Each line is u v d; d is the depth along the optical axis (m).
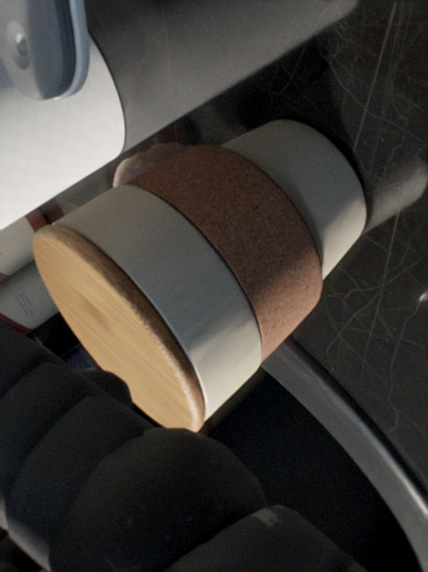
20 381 0.056
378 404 0.344
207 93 0.291
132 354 0.217
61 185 0.371
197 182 0.216
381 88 0.214
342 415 0.368
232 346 0.206
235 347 0.207
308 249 0.223
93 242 0.198
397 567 0.591
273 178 0.228
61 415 0.054
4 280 0.639
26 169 0.336
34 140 0.331
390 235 0.255
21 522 0.051
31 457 0.052
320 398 0.383
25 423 0.053
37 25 0.234
